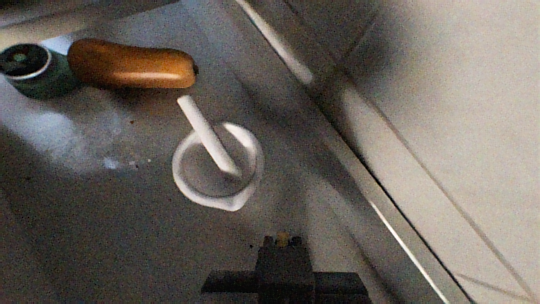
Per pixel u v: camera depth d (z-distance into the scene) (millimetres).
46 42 256
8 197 201
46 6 270
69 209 208
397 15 96
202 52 296
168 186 232
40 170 213
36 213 201
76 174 218
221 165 211
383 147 152
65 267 193
